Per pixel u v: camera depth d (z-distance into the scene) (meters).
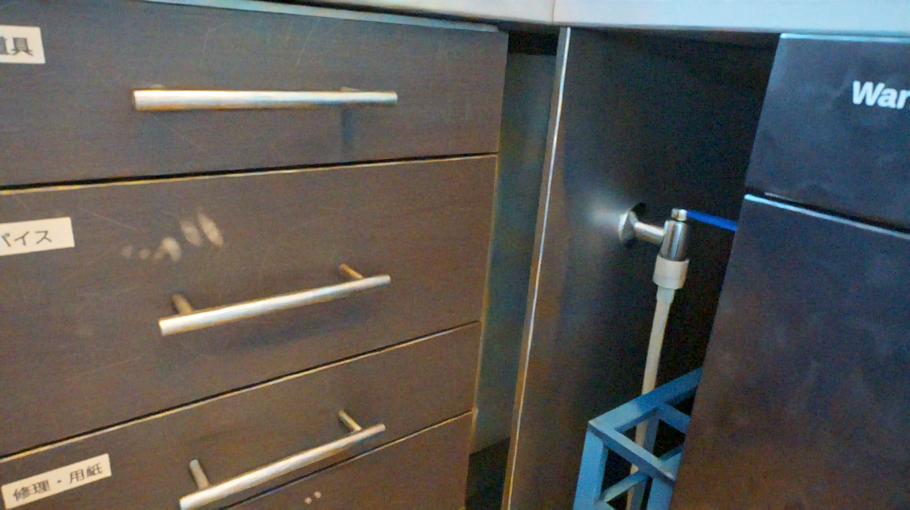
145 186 0.378
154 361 0.417
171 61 0.364
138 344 0.406
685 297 0.792
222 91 0.349
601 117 0.573
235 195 0.415
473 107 0.518
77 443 0.402
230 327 0.444
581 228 0.608
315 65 0.420
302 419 0.512
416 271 0.538
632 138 0.613
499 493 1.171
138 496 0.441
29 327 0.363
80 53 0.335
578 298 0.643
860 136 0.336
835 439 0.373
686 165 0.692
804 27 0.354
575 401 0.706
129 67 0.352
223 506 0.490
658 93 0.616
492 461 1.163
